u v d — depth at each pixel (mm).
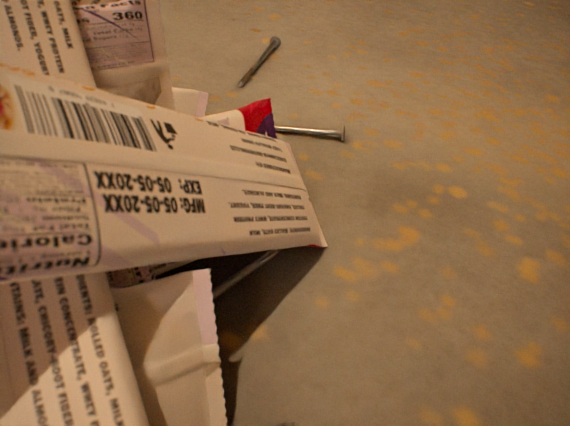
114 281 116
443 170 213
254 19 334
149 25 145
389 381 134
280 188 143
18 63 107
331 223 181
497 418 128
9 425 74
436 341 145
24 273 70
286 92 256
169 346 103
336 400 128
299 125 232
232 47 294
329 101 253
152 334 100
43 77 85
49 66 111
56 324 82
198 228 104
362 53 305
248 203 124
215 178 115
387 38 329
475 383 135
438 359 140
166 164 100
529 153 230
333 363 136
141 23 142
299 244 151
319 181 200
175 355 104
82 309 85
